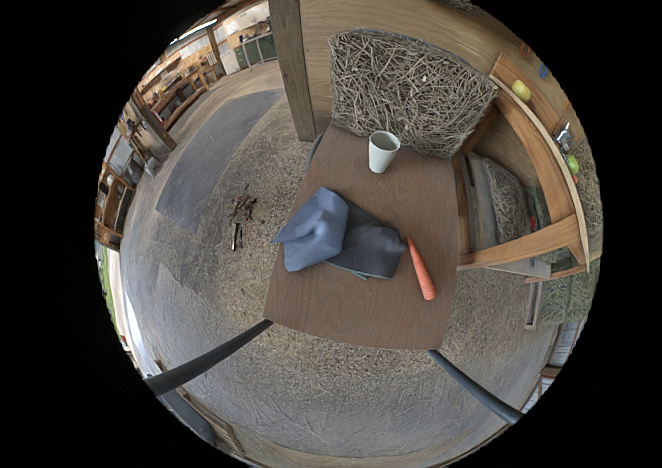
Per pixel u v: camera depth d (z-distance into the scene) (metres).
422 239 0.395
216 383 0.414
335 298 0.347
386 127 0.422
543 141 0.117
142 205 0.787
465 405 0.381
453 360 0.558
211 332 0.555
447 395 0.461
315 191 0.426
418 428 0.356
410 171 0.459
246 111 1.120
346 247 0.379
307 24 0.212
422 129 0.385
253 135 0.982
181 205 0.789
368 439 0.342
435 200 0.432
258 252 0.724
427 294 0.324
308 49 0.340
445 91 0.245
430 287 0.324
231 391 0.419
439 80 0.223
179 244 0.699
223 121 1.097
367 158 0.467
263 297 0.659
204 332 0.545
